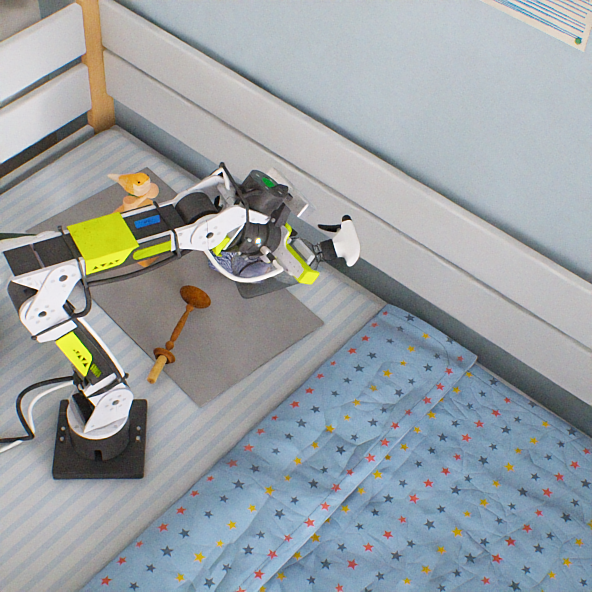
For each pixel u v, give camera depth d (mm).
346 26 1771
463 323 1916
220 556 1589
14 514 1661
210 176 1512
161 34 2048
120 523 1662
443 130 1755
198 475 1727
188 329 1920
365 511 1682
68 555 1622
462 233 1789
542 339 1802
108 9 2108
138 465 1715
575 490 1731
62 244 1425
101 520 1664
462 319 1911
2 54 1996
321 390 1807
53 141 2623
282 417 1771
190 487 1712
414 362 1853
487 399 1840
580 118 1561
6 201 2109
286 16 1853
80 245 1422
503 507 1702
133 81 2187
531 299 1766
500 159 1707
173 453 1751
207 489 1672
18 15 2321
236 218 1492
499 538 1665
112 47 2171
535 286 1744
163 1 2056
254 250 1581
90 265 1413
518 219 1753
